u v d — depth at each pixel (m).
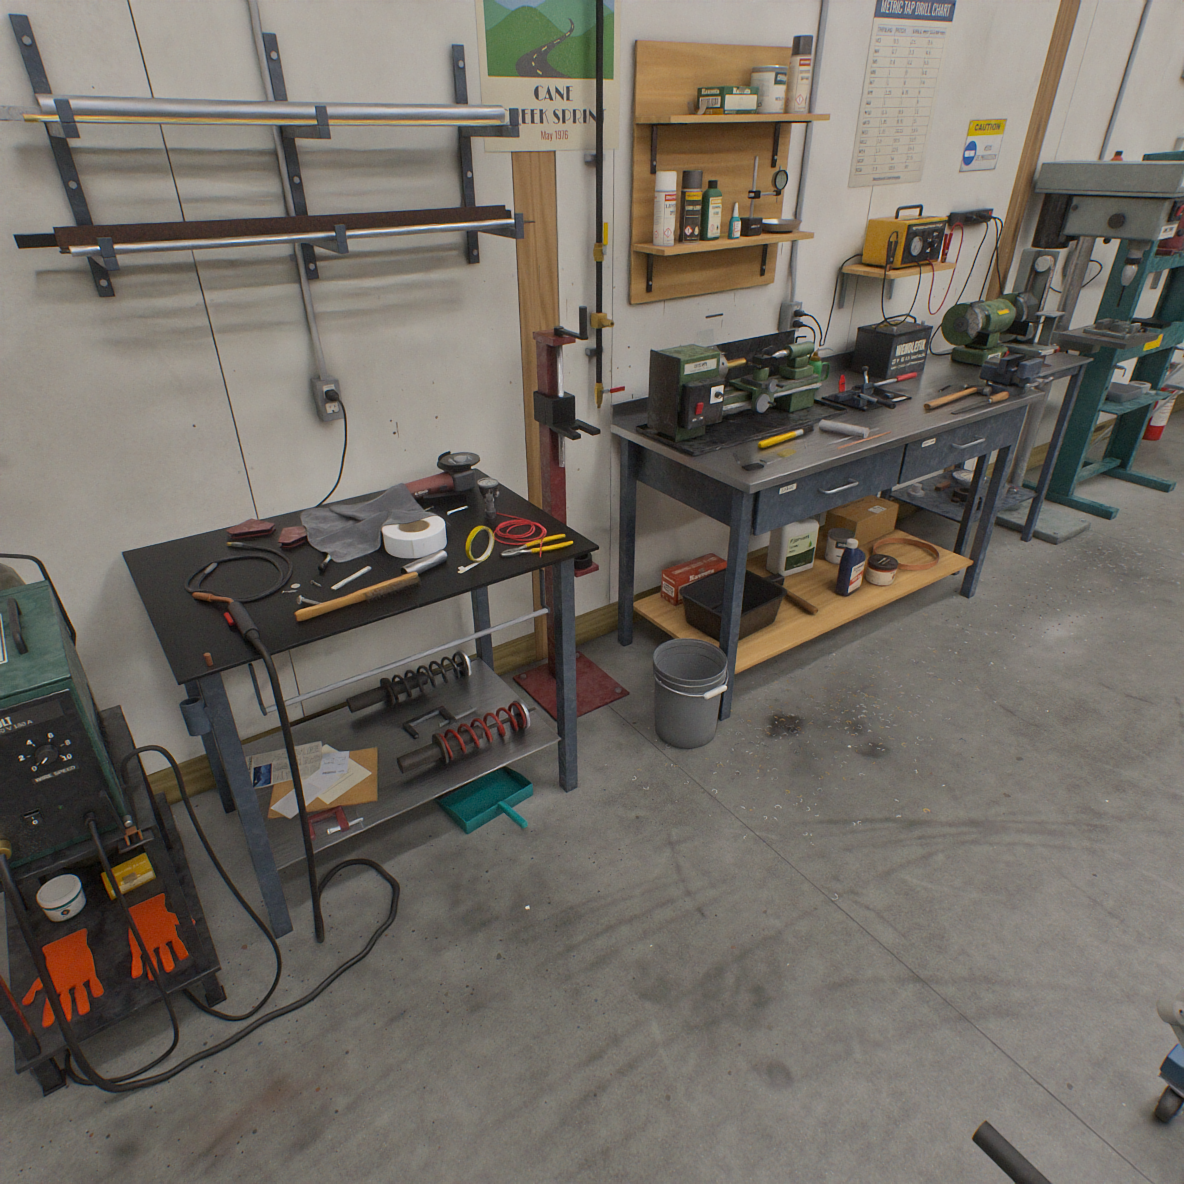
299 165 1.921
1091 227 3.457
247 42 1.790
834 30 2.669
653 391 2.553
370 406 2.281
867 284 3.272
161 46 1.712
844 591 3.133
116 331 1.867
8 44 1.587
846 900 2.130
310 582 1.873
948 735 2.700
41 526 1.943
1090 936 2.042
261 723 2.503
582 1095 1.712
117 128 1.724
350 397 2.237
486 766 2.282
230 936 2.053
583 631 3.162
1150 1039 1.822
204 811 2.425
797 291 3.062
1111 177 3.338
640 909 2.107
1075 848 2.284
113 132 1.723
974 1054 1.787
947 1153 1.622
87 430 1.915
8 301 1.738
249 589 1.858
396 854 2.273
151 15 1.685
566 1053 1.787
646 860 2.246
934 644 3.170
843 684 2.946
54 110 1.557
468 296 2.314
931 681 2.960
